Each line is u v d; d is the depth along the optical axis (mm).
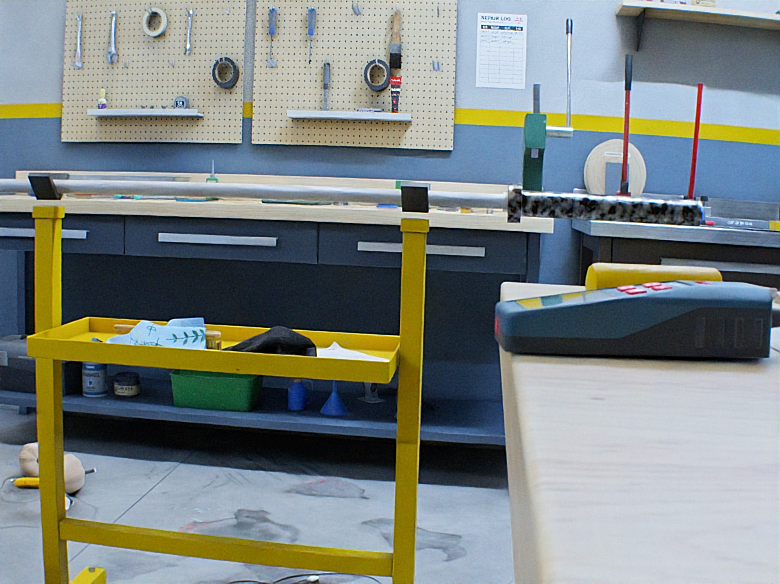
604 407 317
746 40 3757
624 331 415
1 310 4198
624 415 306
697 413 312
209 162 4033
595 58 3831
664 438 277
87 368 3683
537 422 293
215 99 3981
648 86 3819
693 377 377
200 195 2051
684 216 1936
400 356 2023
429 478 3574
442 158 3933
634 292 426
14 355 3670
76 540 2148
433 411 3755
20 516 2876
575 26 3827
